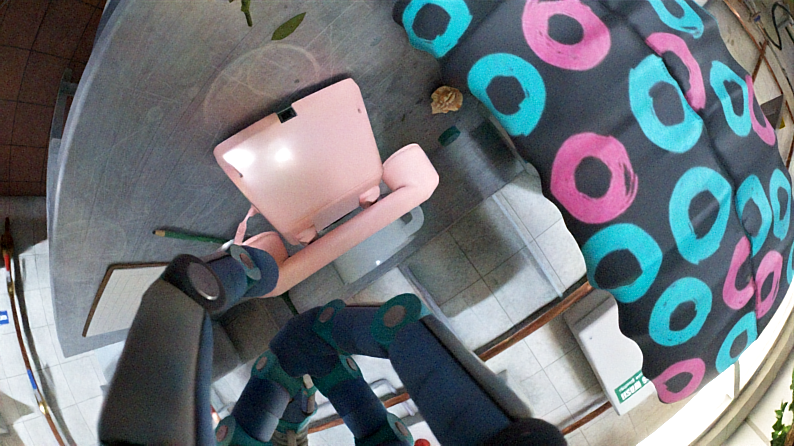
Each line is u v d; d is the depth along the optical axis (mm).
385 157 494
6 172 276
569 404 562
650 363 136
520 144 166
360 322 71
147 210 199
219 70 149
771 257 66
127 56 88
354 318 74
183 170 200
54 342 389
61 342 181
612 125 127
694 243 108
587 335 448
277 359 80
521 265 606
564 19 127
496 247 622
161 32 94
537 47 141
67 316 173
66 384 351
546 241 589
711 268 101
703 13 71
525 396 589
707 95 88
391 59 258
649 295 131
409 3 174
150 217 209
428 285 667
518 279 608
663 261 119
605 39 114
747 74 63
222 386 909
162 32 95
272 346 83
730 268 89
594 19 118
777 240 62
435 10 161
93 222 148
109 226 168
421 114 423
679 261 116
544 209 589
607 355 432
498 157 606
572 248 571
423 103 392
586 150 139
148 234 224
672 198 114
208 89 155
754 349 400
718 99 82
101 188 136
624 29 106
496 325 623
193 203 246
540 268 593
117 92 99
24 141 325
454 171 635
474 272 637
